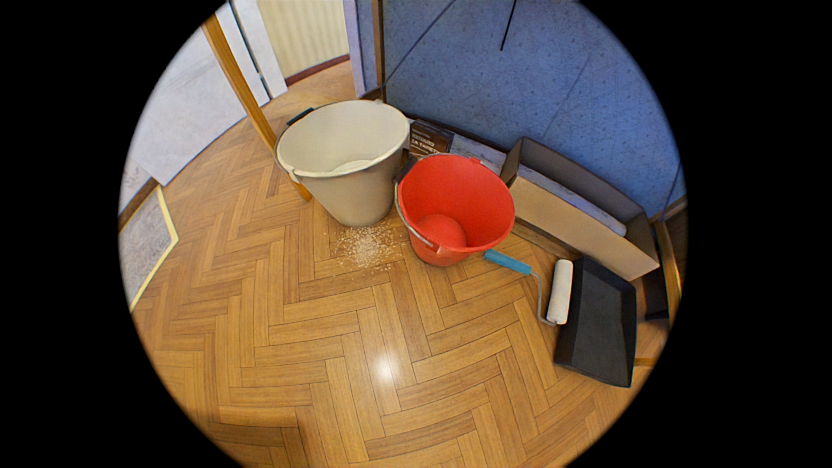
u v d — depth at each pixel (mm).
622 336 319
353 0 396
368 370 340
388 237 502
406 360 353
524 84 419
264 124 315
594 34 214
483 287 436
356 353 358
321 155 472
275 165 656
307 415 280
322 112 402
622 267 367
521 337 371
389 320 396
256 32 671
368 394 315
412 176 371
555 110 422
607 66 247
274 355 339
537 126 494
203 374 283
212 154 735
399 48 508
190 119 620
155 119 448
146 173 556
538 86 400
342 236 501
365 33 501
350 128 467
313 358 345
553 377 314
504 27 324
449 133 465
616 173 419
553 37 279
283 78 1093
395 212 543
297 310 397
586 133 408
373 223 516
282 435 248
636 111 266
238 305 388
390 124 422
